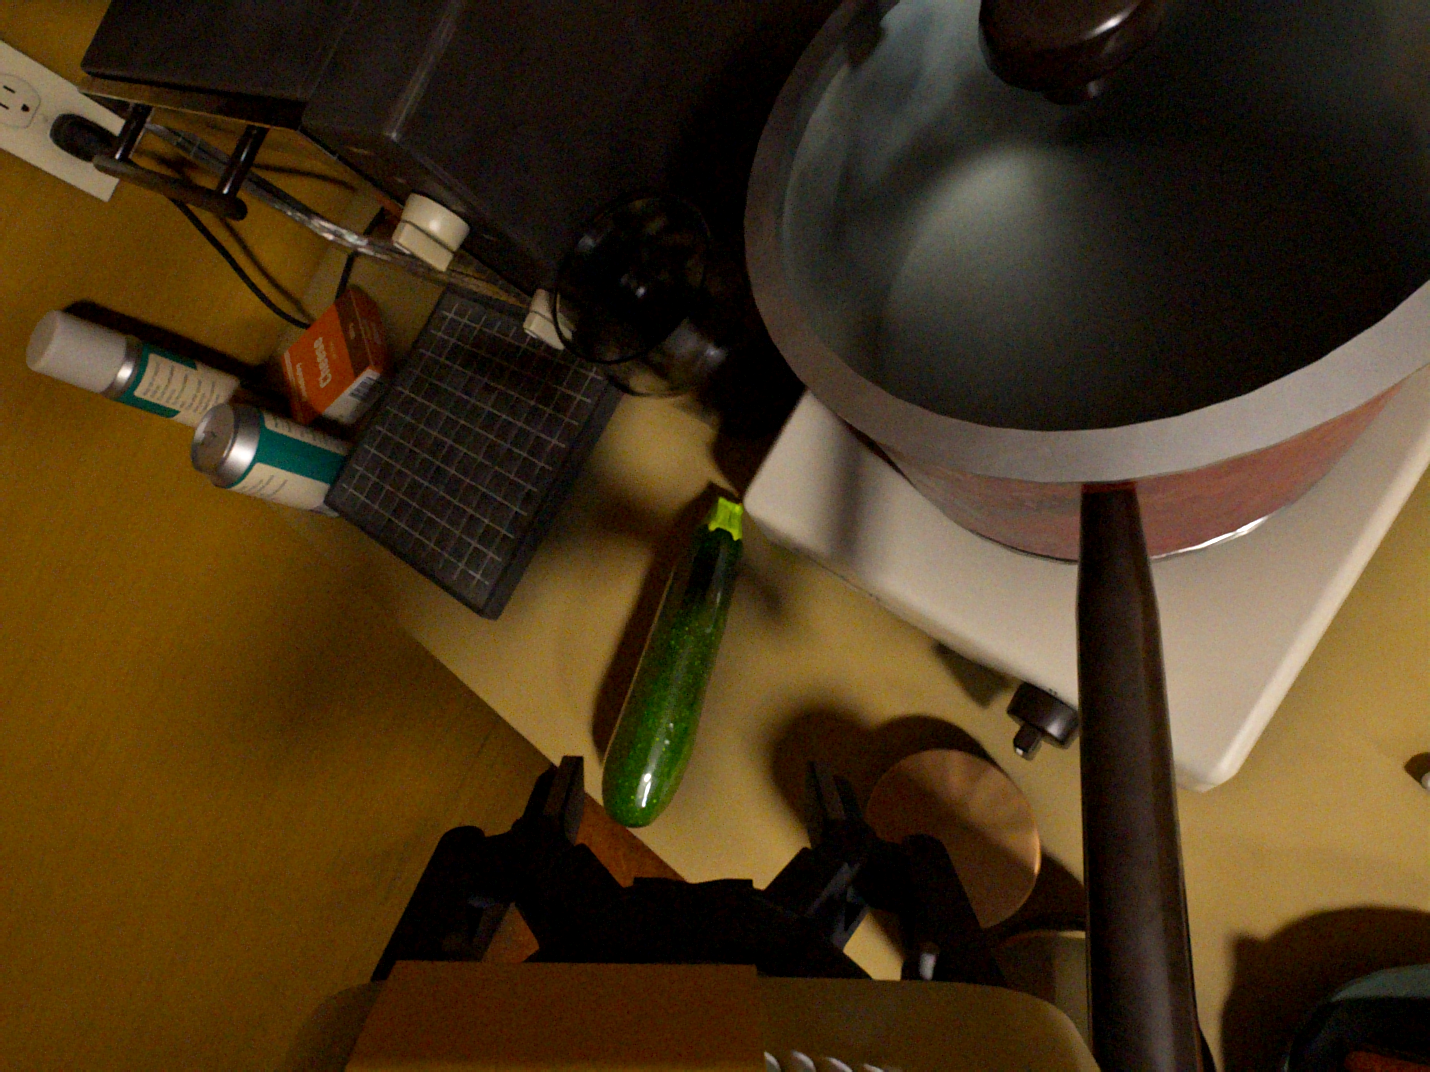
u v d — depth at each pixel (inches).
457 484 21.01
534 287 16.93
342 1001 3.17
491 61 12.06
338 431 26.05
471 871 7.52
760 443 18.10
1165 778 6.55
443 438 21.74
